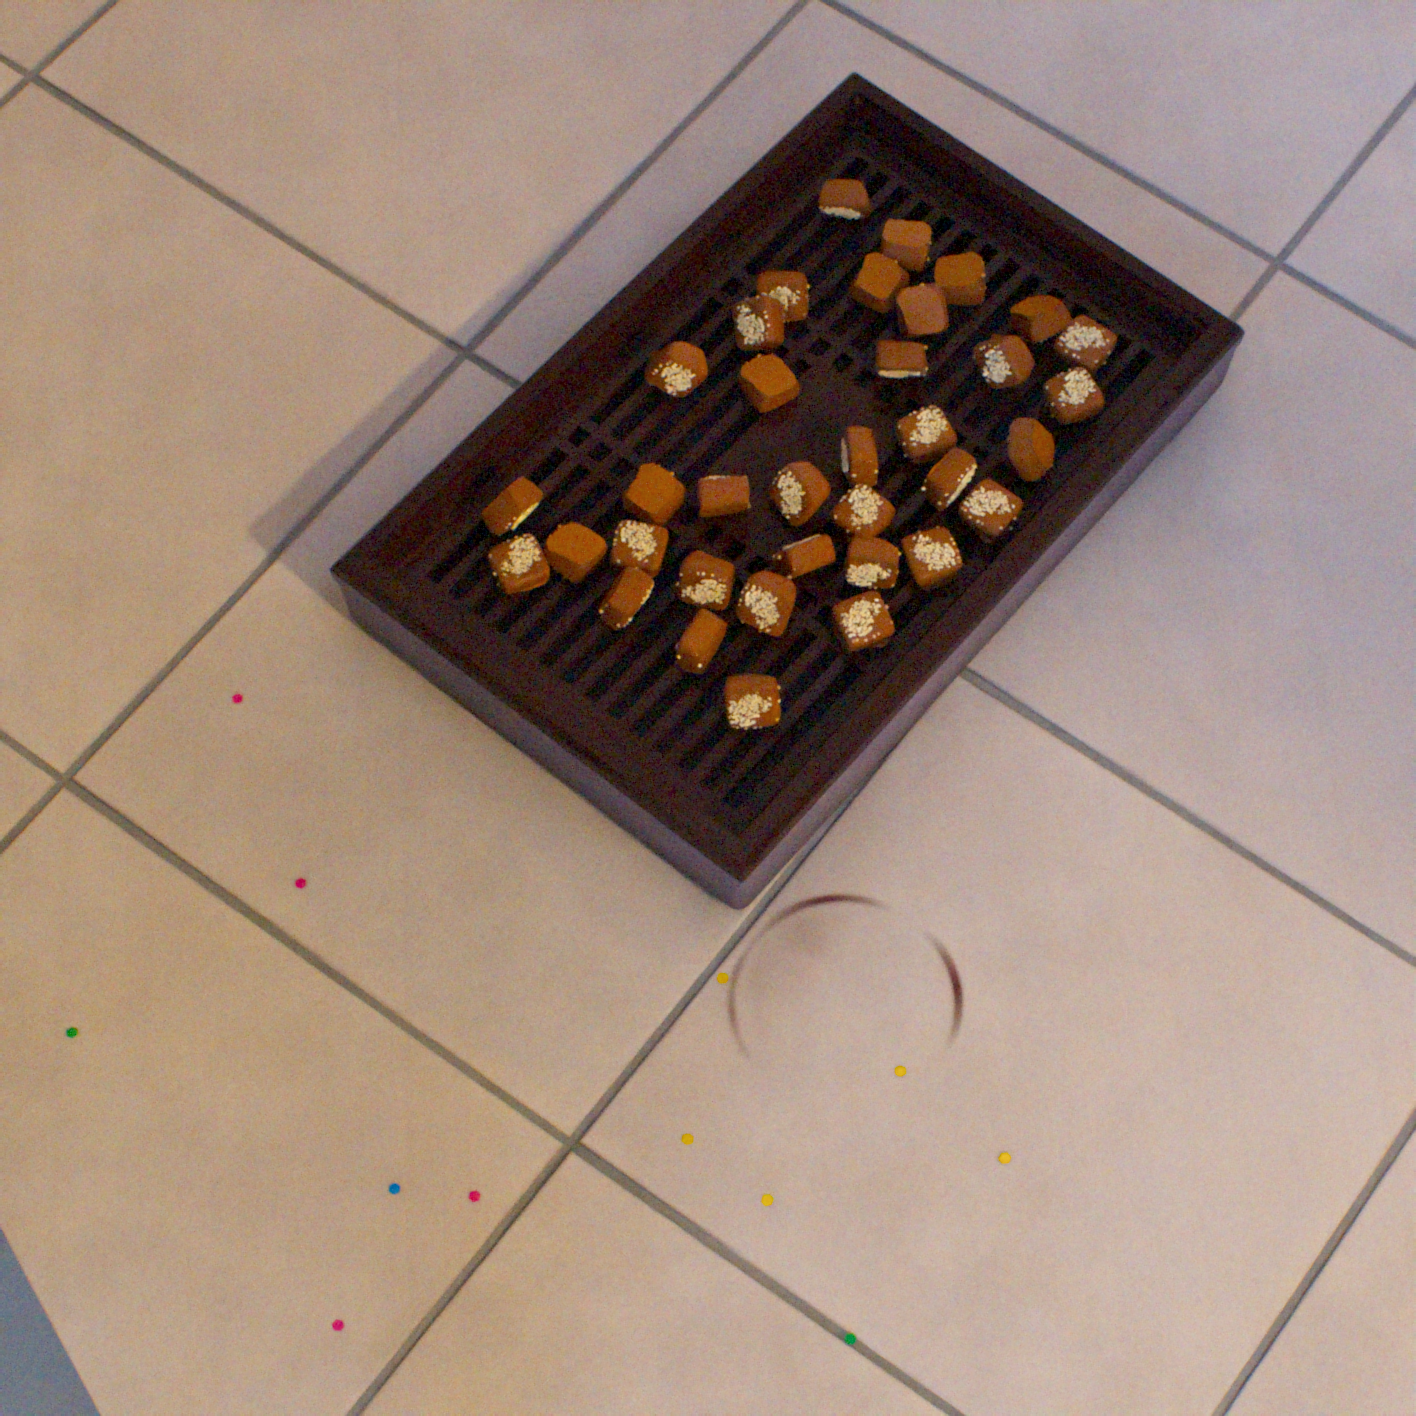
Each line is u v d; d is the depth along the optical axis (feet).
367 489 5.281
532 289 5.496
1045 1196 4.755
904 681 4.934
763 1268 4.676
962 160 5.430
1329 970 4.960
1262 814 5.084
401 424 5.353
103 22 5.730
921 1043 4.862
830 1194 4.737
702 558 5.025
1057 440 5.262
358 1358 4.574
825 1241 4.701
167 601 5.158
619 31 5.783
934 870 5.004
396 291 5.476
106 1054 4.775
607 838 4.999
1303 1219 4.760
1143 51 5.830
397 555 5.037
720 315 5.344
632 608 4.966
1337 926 4.997
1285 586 5.292
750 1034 4.853
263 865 4.941
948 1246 4.708
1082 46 5.827
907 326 5.295
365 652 5.133
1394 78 5.836
